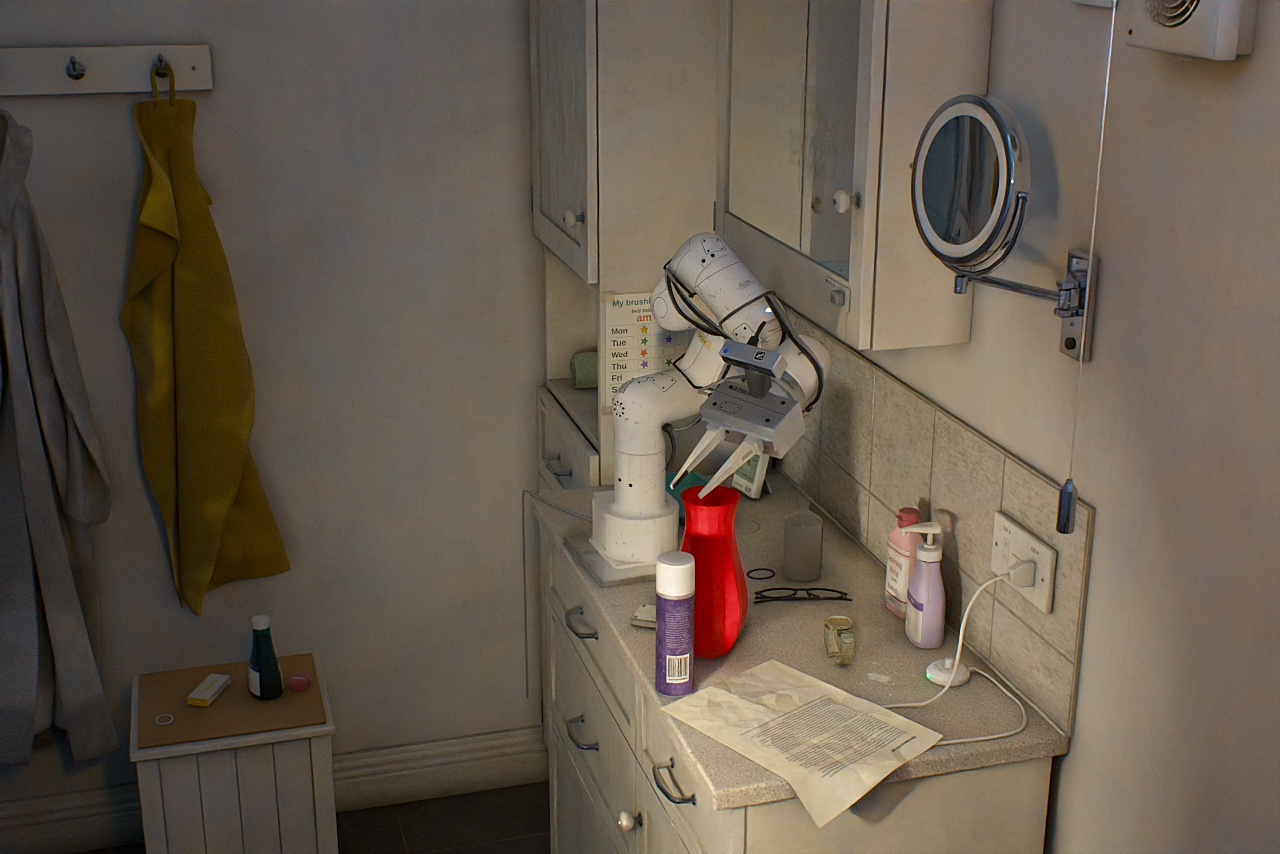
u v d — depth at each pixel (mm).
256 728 2789
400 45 2933
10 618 2894
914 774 1944
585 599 2582
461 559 3282
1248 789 1660
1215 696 1701
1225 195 1611
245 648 3206
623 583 2419
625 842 2453
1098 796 1949
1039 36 1928
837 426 2623
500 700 3409
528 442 3246
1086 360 1877
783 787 1894
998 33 2022
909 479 2373
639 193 2682
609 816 2524
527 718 3441
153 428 2898
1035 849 2052
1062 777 2030
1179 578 1746
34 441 2795
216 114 2877
